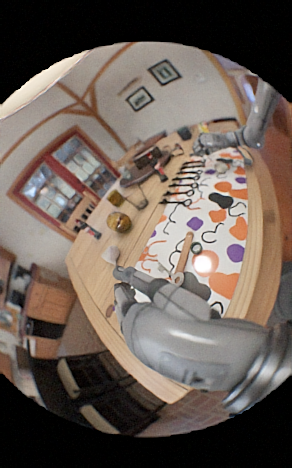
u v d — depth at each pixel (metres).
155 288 0.079
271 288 0.248
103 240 0.513
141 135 1.819
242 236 0.190
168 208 0.365
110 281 0.351
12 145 0.523
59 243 1.803
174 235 0.298
